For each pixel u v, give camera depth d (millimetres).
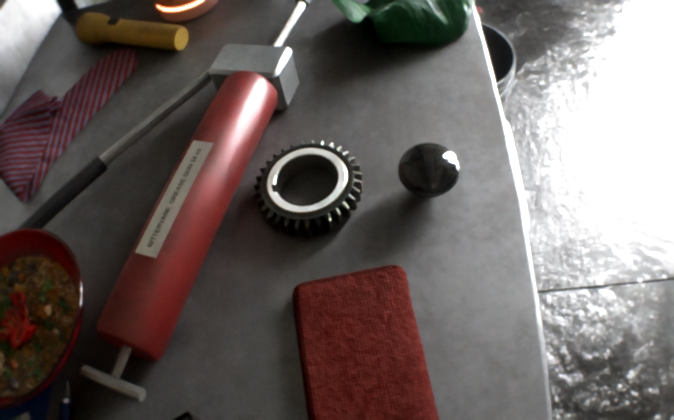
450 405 349
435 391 356
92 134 550
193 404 371
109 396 380
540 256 1379
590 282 1314
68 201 466
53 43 679
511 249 410
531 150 1579
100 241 466
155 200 484
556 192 1484
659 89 1662
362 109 513
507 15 1962
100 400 379
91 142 543
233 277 428
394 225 437
